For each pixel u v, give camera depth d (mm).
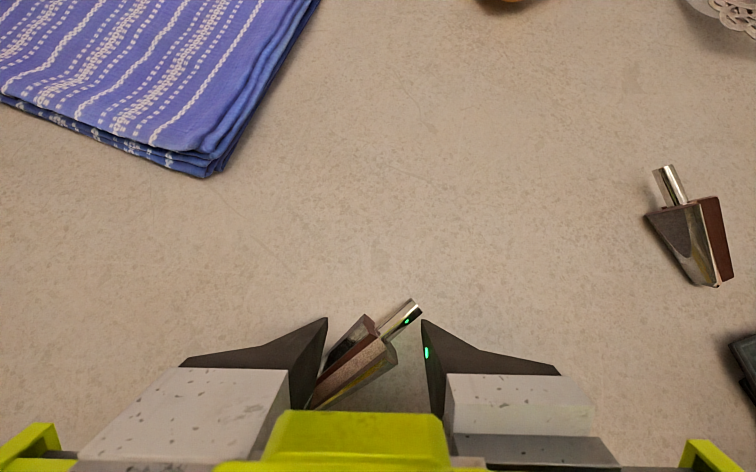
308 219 172
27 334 150
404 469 51
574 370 154
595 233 176
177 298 157
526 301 163
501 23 219
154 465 63
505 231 174
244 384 83
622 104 202
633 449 145
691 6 231
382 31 213
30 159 176
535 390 82
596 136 195
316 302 159
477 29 216
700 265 159
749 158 194
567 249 172
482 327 159
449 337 122
